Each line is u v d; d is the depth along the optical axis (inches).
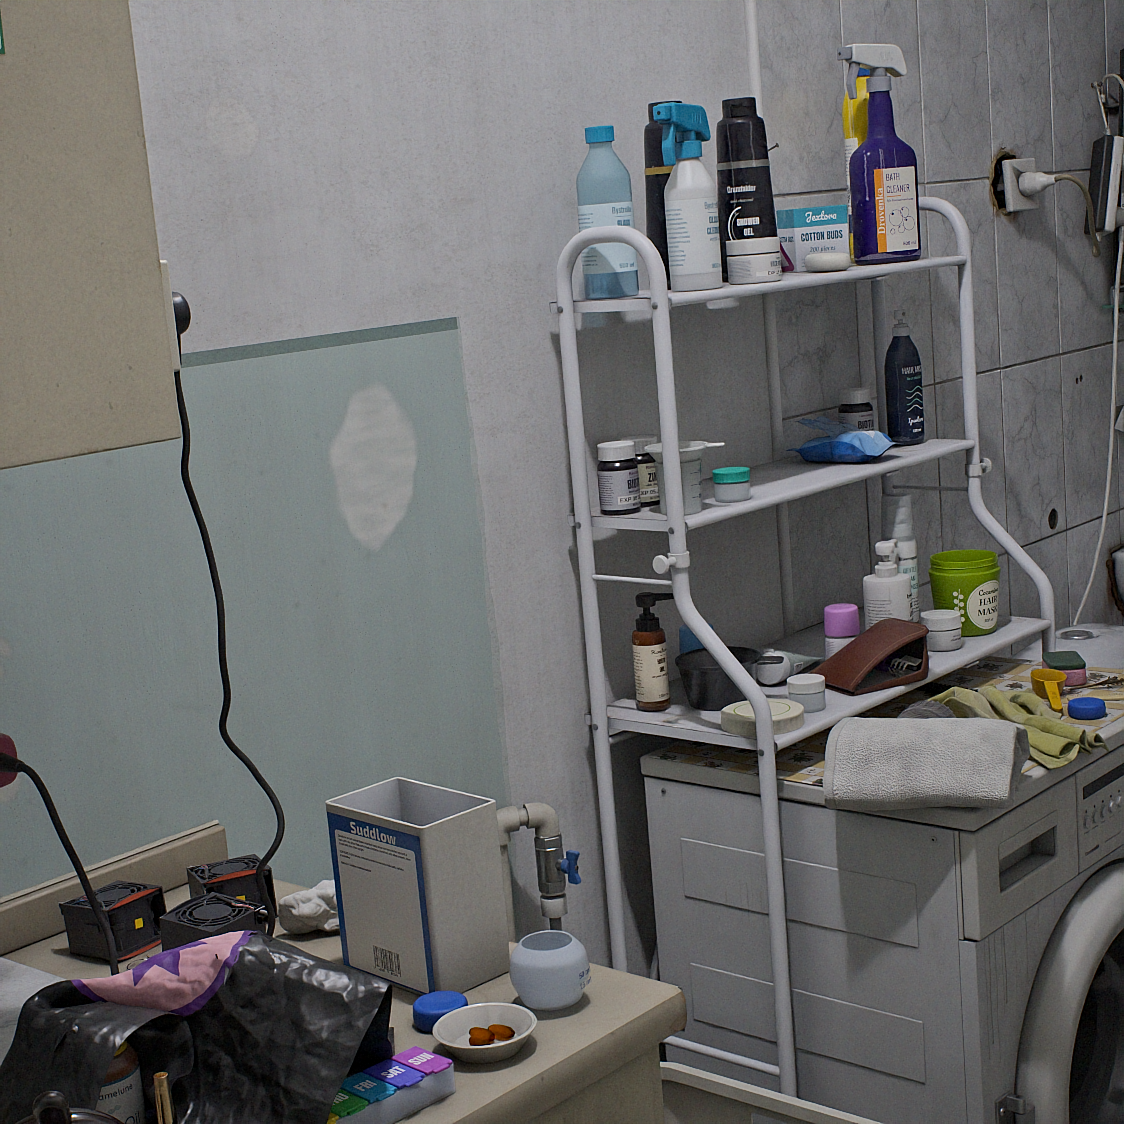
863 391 101.33
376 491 80.17
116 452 70.24
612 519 86.67
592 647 88.10
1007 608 121.52
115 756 71.01
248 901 65.03
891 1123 83.46
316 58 76.34
